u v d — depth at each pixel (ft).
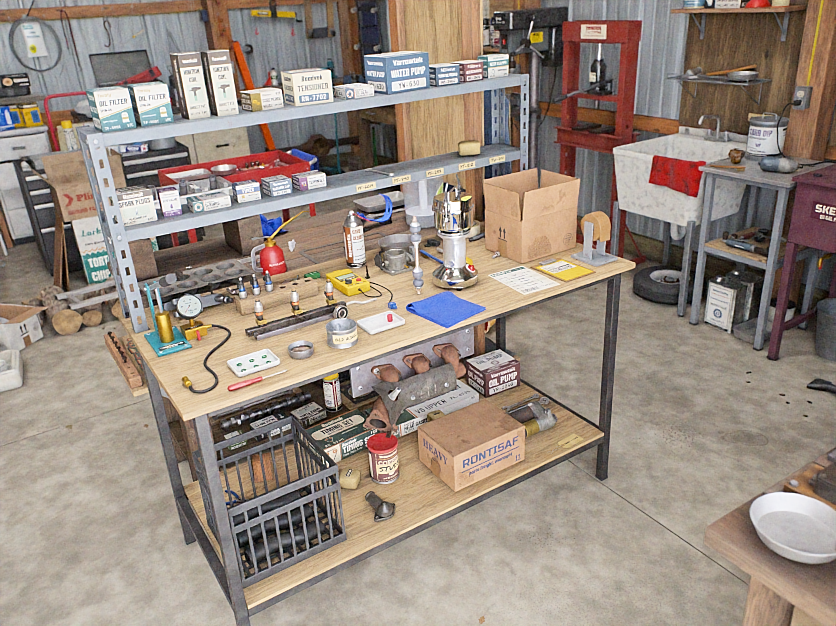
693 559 7.625
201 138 20.517
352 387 6.756
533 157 16.418
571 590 7.323
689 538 7.908
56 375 12.193
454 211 6.919
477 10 8.331
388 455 7.765
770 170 10.965
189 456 8.474
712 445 9.423
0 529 8.672
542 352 12.009
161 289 7.677
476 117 8.816
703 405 10.296
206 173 13.297
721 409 10.180
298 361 6.041
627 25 13.025
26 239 19.061
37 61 19.655
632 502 8.488
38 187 15.764
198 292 7.760
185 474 9.455
